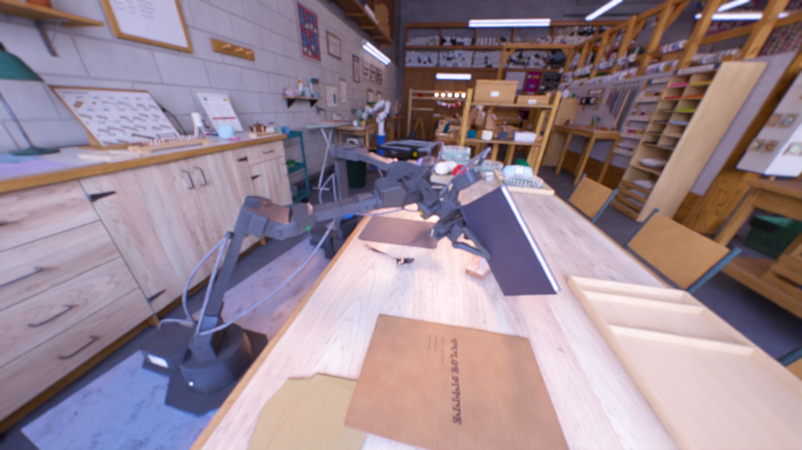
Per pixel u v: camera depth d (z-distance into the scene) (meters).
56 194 0.928
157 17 1.649
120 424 0.481
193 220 1.471
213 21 2.045
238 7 2.260
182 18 1.791
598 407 0.367
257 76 2.580
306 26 3.295
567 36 7.593
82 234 1.011
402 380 0.387
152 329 1.340
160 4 1.657
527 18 7.955
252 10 2.417
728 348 0.453
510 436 0.326
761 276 1.625
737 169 2.259
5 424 0.918
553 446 0.318
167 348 0.571
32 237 0.885
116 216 1.112
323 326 0.481
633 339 0.475
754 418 0.357
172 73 1.791
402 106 9.379
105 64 1.440
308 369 0.403
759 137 2.130
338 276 0.622
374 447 0.314
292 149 3.338
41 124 1.237
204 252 1.568
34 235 0.889
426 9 8.340
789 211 1.497
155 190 1.253
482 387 0.382
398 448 0.314
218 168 1.595
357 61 5.205
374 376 0.389
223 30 2.142
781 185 1.541
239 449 0.308
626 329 0.476
